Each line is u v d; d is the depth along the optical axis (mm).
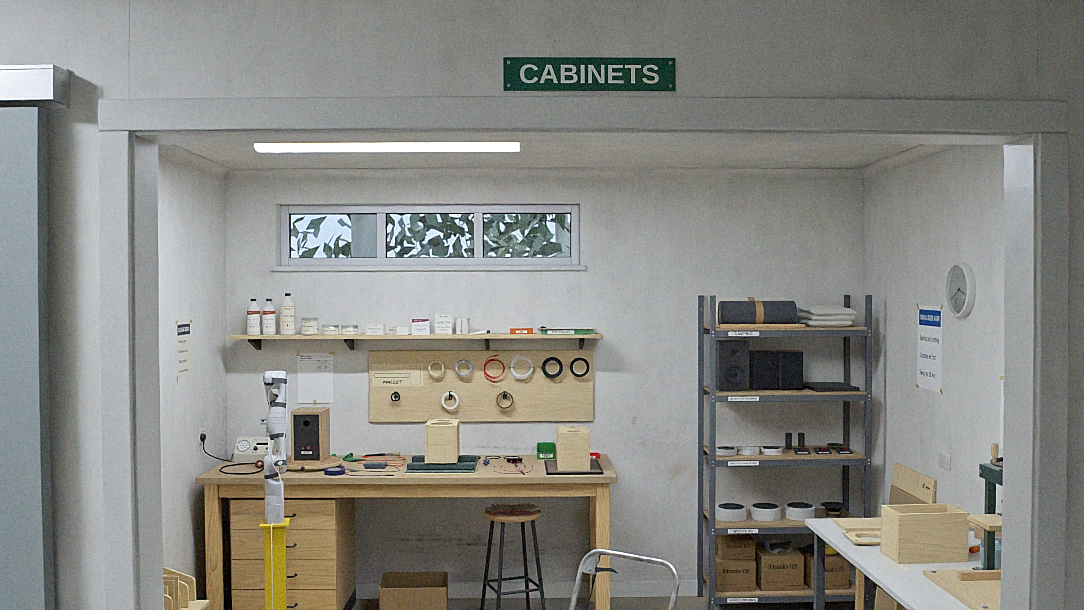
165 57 1636
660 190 5659
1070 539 1679
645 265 5664
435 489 5011
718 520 5415
